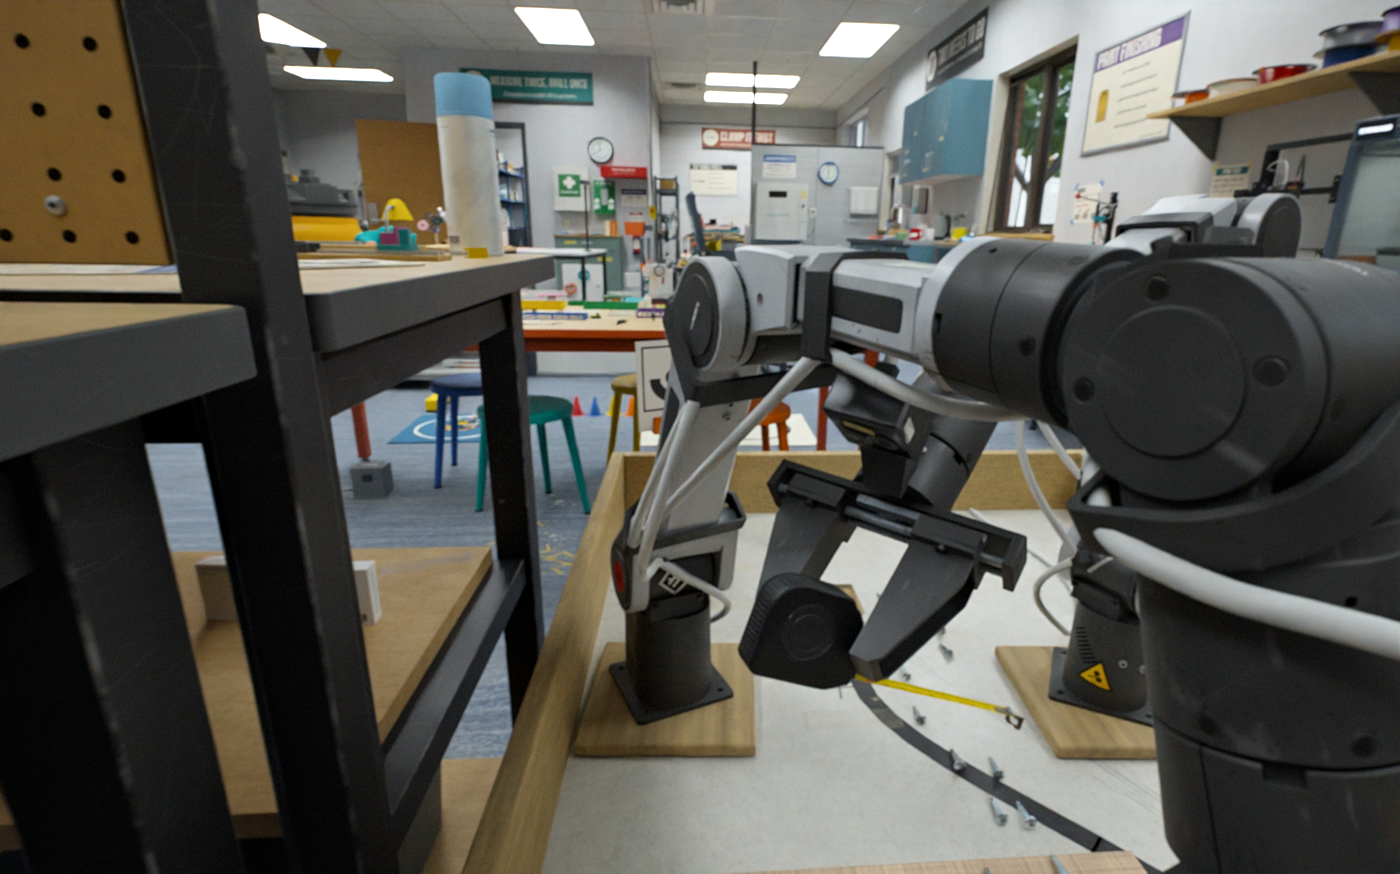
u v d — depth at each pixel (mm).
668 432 493
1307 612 144
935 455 388
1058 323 200
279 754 380
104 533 274
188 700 320
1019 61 5019
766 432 2457
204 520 2249
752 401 2387
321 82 9940
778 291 331
